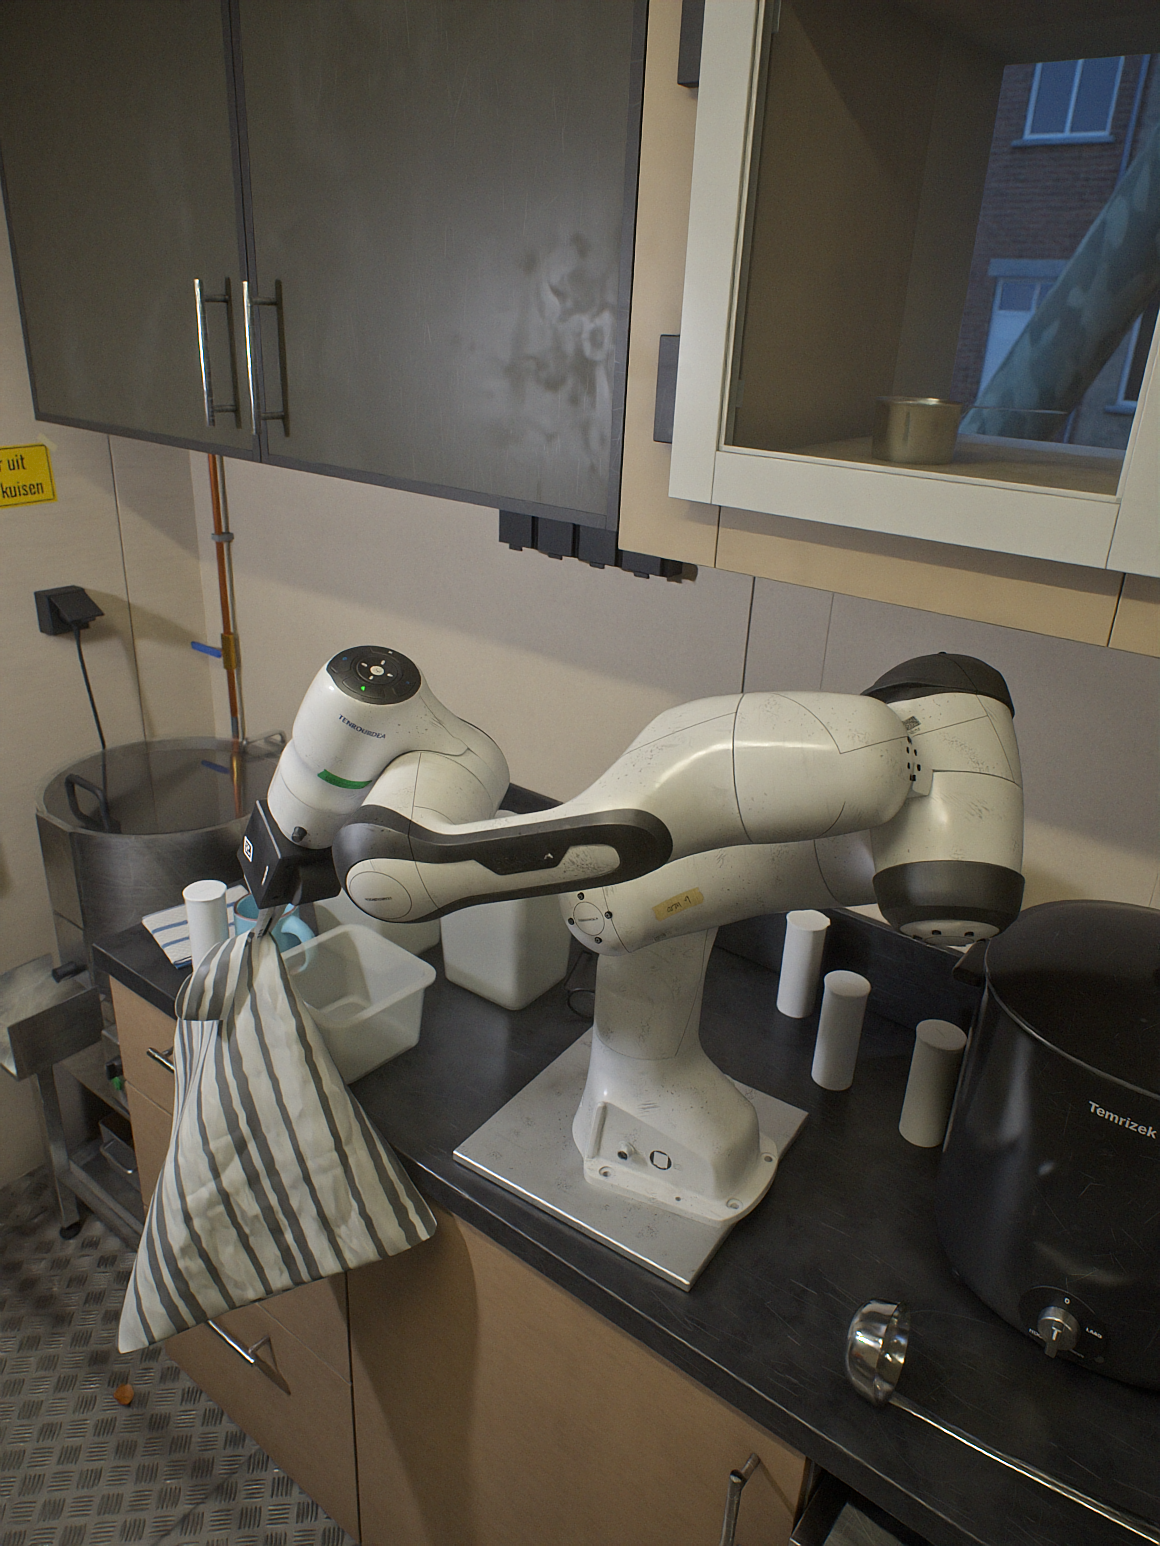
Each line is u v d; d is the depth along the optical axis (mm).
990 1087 950
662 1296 1001
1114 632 793
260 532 1967
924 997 1370
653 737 766
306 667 1997
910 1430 891
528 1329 1133
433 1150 1159
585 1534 1178
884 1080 1300
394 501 1732
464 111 1029
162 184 1328
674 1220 1069
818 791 717
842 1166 1165
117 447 1916
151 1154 1615
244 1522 1689
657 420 956
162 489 2007
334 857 805
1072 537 764
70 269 1498
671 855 761
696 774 739
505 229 1038
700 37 837
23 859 1985
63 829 1669
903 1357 936
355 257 1167
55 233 1496
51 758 1975
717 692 1456
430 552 1715
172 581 2075
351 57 1093
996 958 981
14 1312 2013
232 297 1308
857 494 851
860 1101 1263
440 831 777
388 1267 1276
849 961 1424
